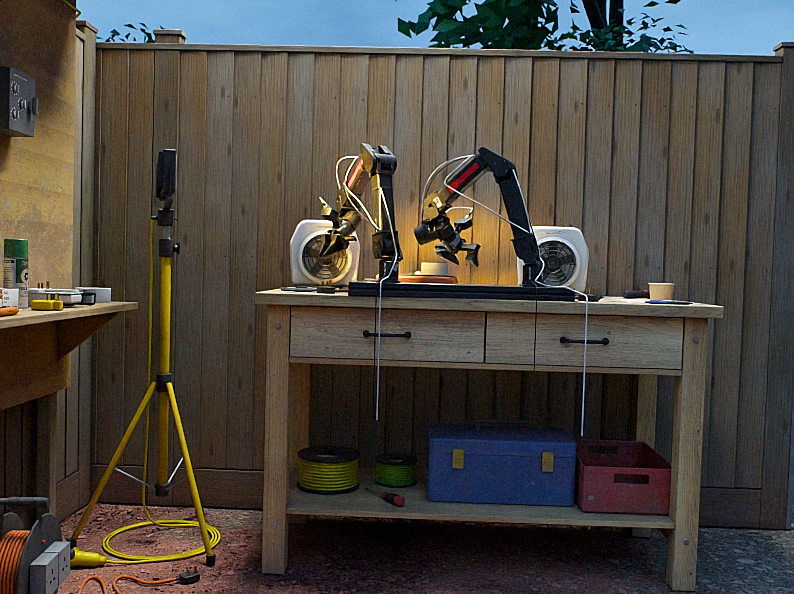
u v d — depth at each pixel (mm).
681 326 2370
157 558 2521
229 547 2671
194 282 3049
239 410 3064
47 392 2544
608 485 2469
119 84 3030
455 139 2995
